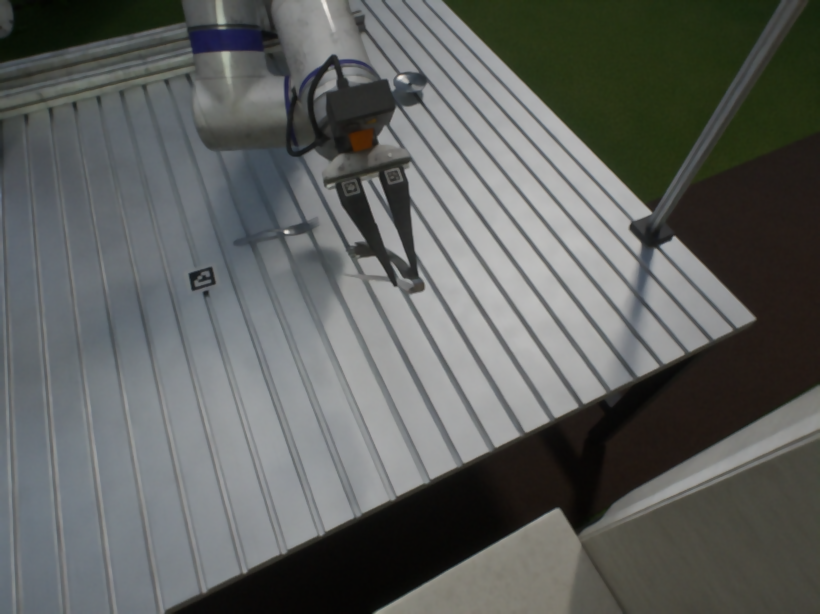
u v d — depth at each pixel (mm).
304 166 1048
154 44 1238
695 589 213
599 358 792
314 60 571
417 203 974
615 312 840
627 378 774
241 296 869
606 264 895
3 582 620
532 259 900
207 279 873
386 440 719
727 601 195
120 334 813
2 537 648
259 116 692
